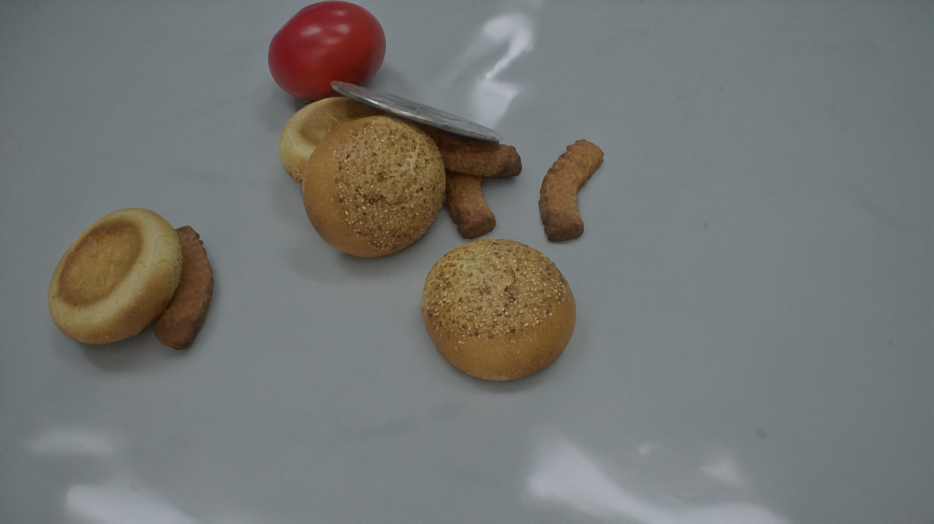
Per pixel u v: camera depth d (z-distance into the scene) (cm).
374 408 33.3
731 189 42.5
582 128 45.4
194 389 33.5
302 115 40.4
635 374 34.7
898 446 32.3
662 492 31.0
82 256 34.1
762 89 48.7
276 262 38.3
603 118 46.1
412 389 33.9
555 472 31.6
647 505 30.6
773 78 49.6
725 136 45.5
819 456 32.1
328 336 35.6
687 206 41.6
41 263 37.9
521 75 48.6
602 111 46.5
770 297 37.7
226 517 29.7
